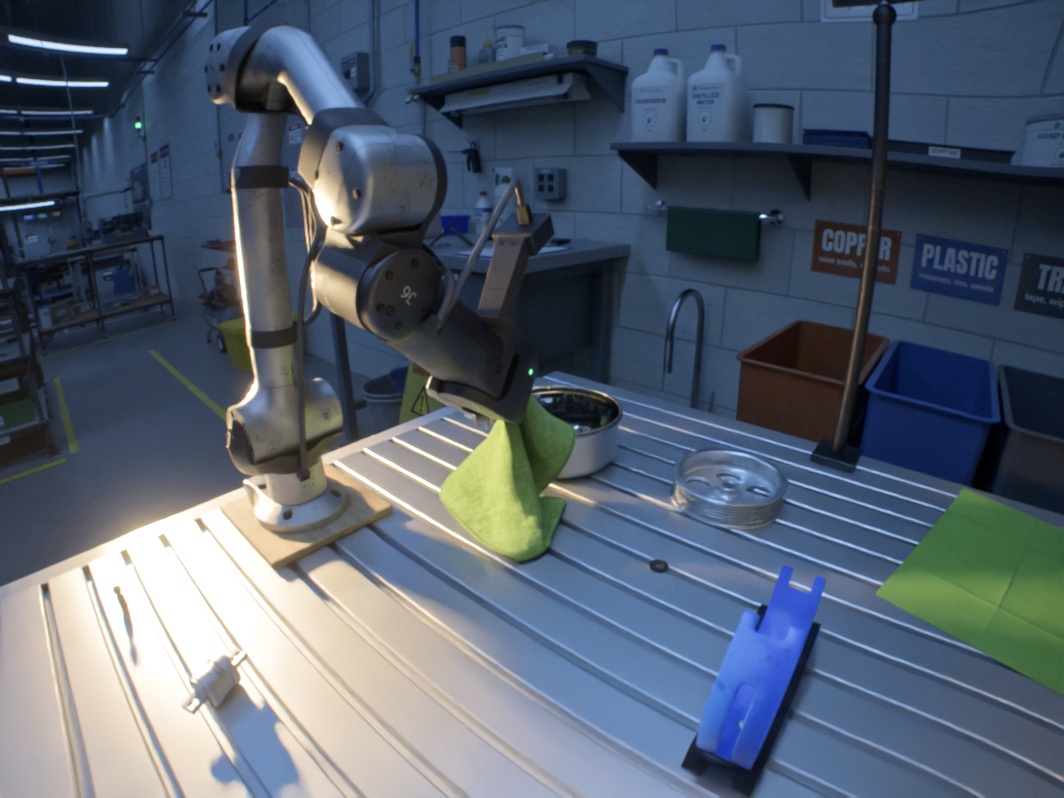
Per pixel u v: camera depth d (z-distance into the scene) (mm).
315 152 331
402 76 2406
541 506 601
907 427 968
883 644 392
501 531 558
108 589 447
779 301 1590
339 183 320
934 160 988
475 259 419
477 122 2183
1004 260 1120
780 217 1501
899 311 1354
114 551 508
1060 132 868
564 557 533
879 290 1377
